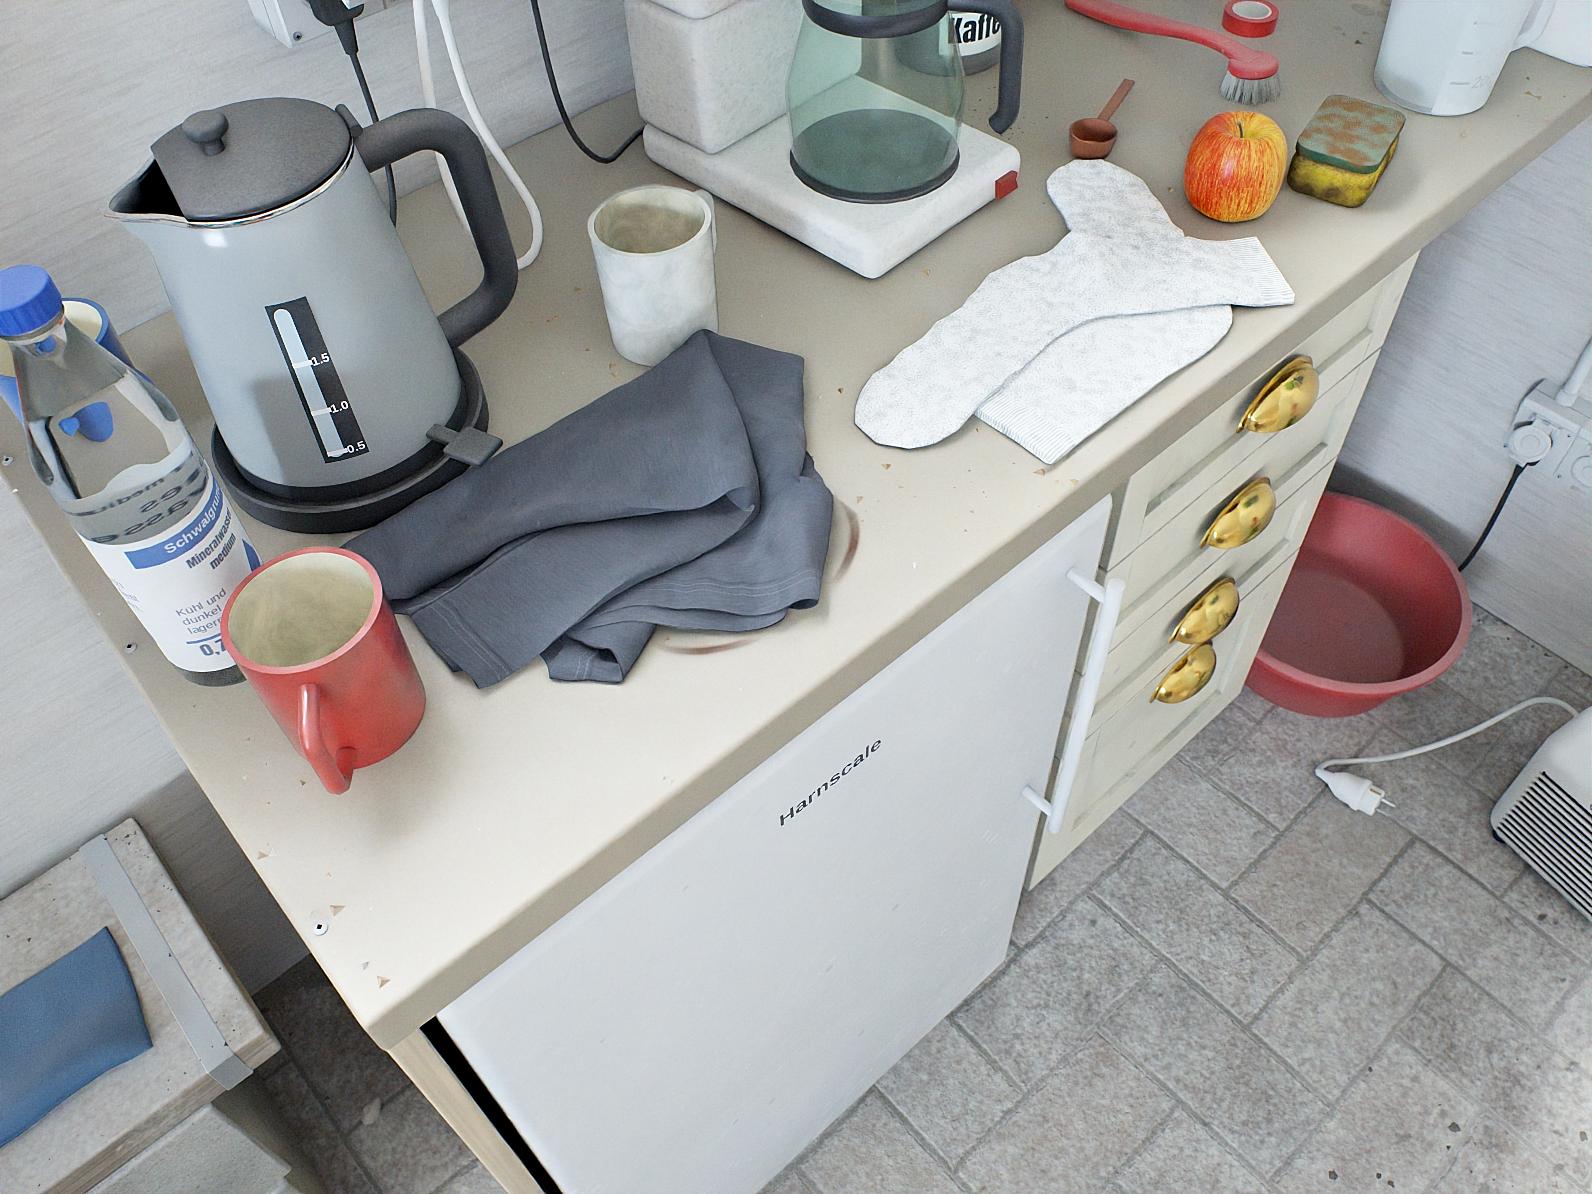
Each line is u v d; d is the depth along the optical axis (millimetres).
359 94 959
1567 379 1540
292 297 687
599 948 724
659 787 669
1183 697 1288
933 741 896
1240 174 925
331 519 782
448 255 978
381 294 725
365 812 666
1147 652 1215
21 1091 992
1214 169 932
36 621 1029
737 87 951
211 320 696
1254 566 1296
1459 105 1046
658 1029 859
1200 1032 1458
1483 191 1025
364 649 624
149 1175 1042
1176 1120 1396
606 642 712
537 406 863
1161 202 988
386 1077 1459
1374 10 1180
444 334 822
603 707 703
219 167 662
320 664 609
